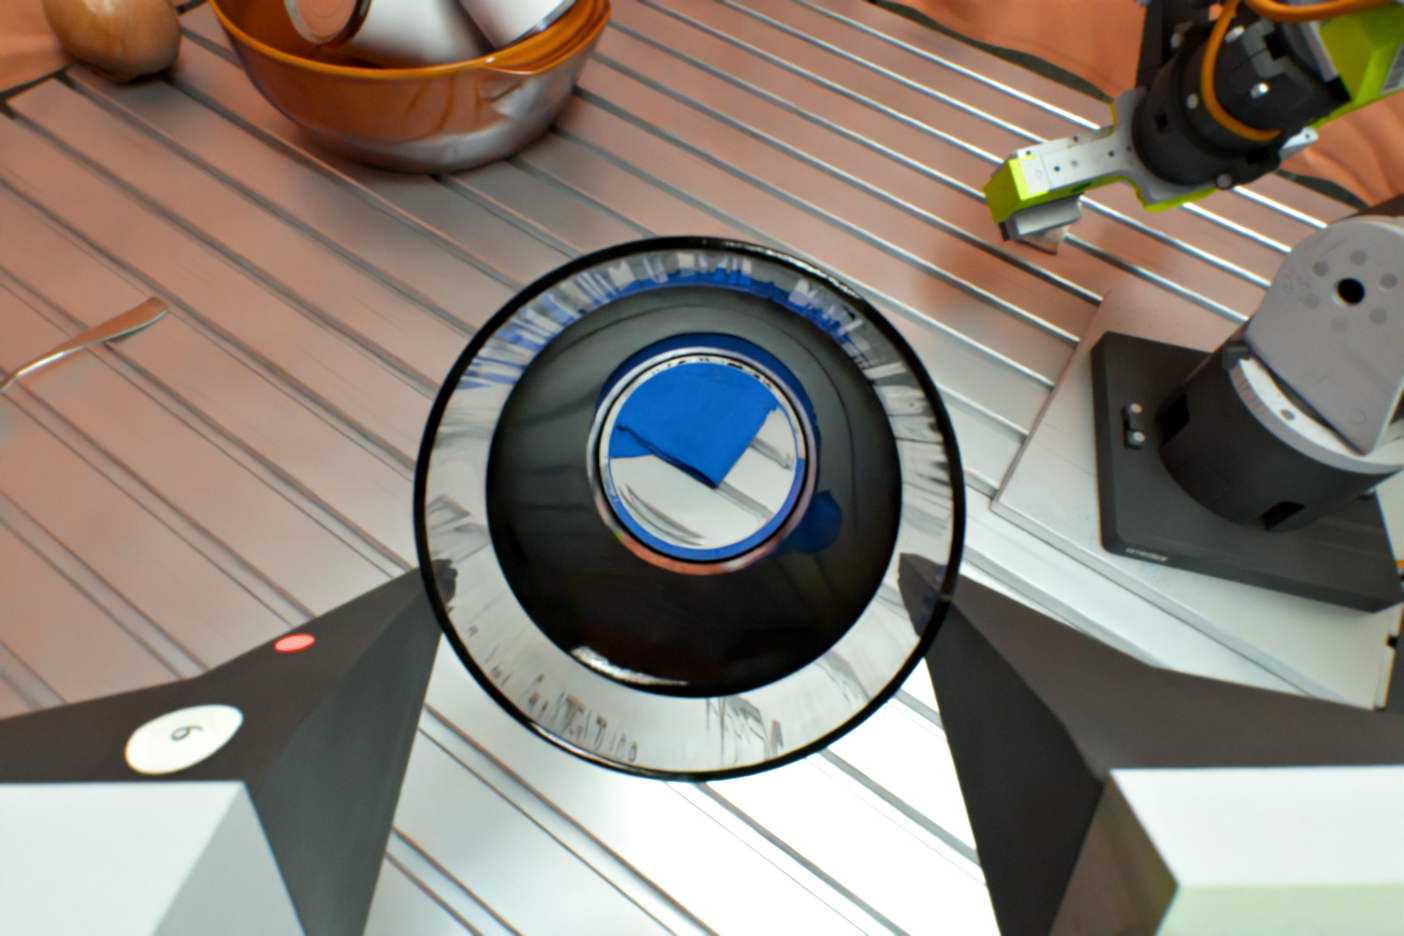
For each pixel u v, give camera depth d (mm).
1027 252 520
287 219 502
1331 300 316
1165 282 516
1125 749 75
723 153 550
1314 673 369
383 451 422
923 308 487
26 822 64
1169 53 381
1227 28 332
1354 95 292
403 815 321
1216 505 389
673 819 327
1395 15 281
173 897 59
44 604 355
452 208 503
